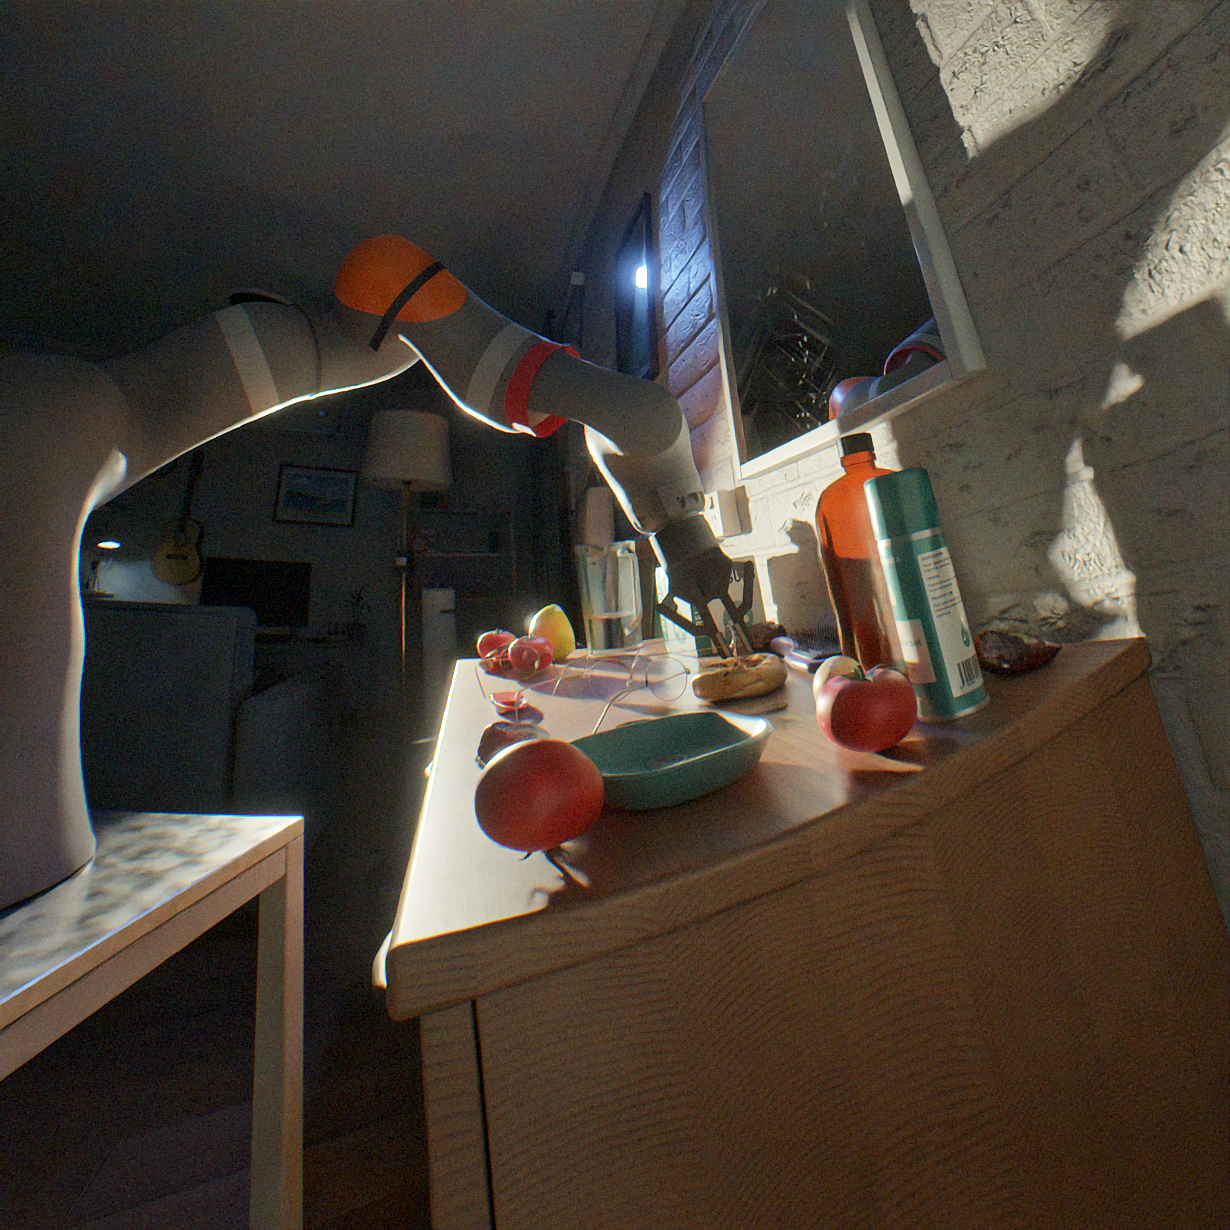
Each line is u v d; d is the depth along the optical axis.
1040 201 0.508
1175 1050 0.134
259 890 0.204
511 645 0.544
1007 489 0.467
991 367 0.515
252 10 1.290
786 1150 0.079
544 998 0.093
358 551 2.933
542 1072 0.076
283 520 2.728
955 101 0.627
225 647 0.875
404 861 0.891
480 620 3.106
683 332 1.214
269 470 2.865
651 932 0.119
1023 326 0.495
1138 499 0.368
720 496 0.872
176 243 1.920
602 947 0.109
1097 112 0.477
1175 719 0.287
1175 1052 0.133
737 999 0.114
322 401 3.253
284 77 1.500
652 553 1.156
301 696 0.989
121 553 1.960
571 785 0.162
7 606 0.183
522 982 0.091
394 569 3.005
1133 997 0.152
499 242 2.522
